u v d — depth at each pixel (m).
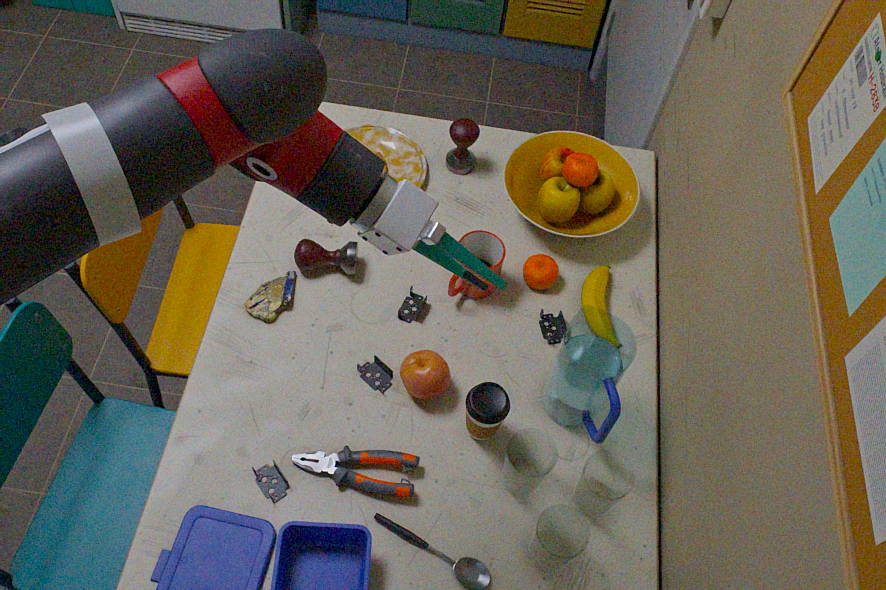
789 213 0.925
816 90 0.878
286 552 1.132
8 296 0.559
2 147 0.554
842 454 0.703
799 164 0.886
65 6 2.782
